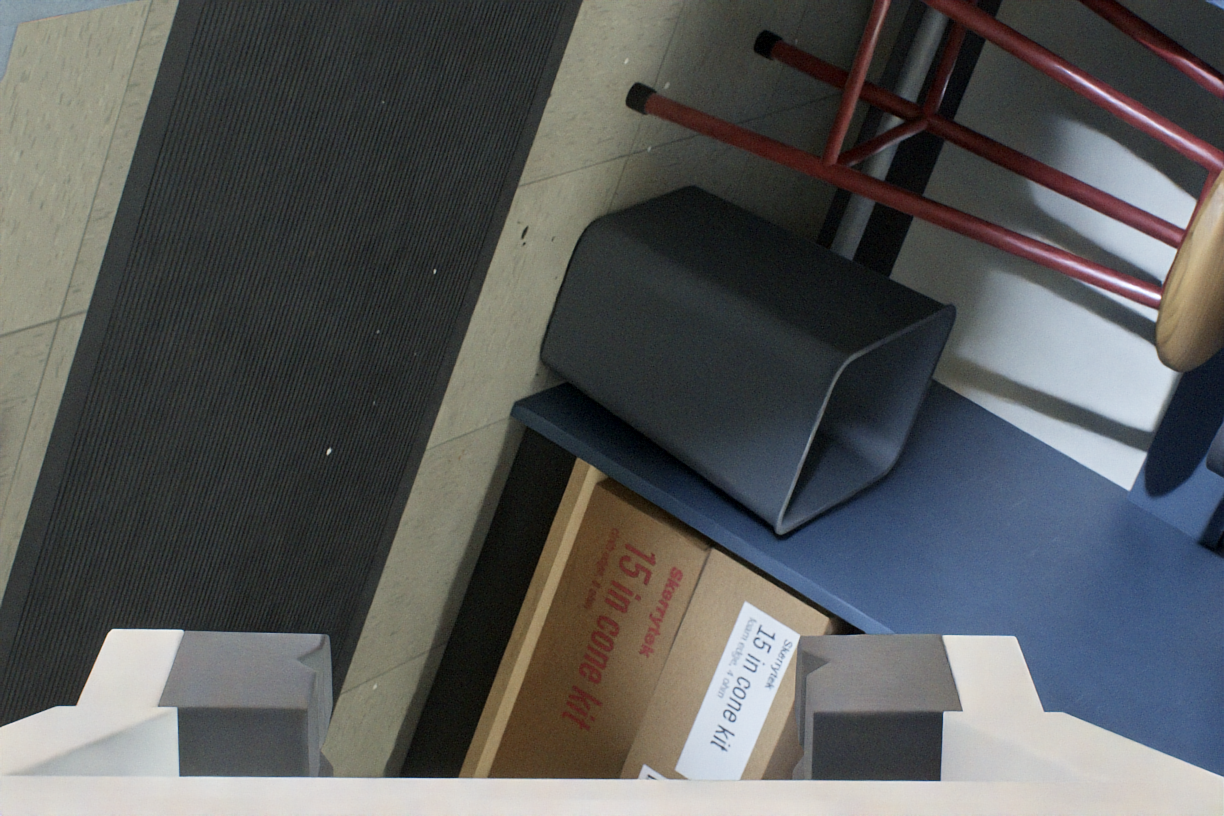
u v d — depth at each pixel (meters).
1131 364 3.790
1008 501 3.634
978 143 3.357
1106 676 3.327
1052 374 3.844
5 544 2.696
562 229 3.317
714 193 3.609
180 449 2.864
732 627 3.382
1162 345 3.065
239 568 3.076
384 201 2.953
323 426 3.075
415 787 0.165
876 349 3.499
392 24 2.804
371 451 3.190
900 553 3.419
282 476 3.057
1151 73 3.703
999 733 0.196
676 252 3.346
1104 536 3.638
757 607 3.363
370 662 3.451
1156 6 3.683
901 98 3.411
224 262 2.765
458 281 3.165
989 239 3.155
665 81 3.349
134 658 0.208
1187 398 3.688
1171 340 3.051
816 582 3.292
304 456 3.072
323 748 3.459
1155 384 3.780
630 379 3.356
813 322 3.281
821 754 0.201
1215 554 3.700
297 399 3.002
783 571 3.303
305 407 3.026
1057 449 3.861
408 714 3.610
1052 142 3.782
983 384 3.893
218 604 3.076
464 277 3.172
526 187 3.196
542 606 3.479
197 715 0.200
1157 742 3.235
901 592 3.338
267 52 2.655
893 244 3.911
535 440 3.485
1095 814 0.161
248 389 2.914
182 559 2.968
